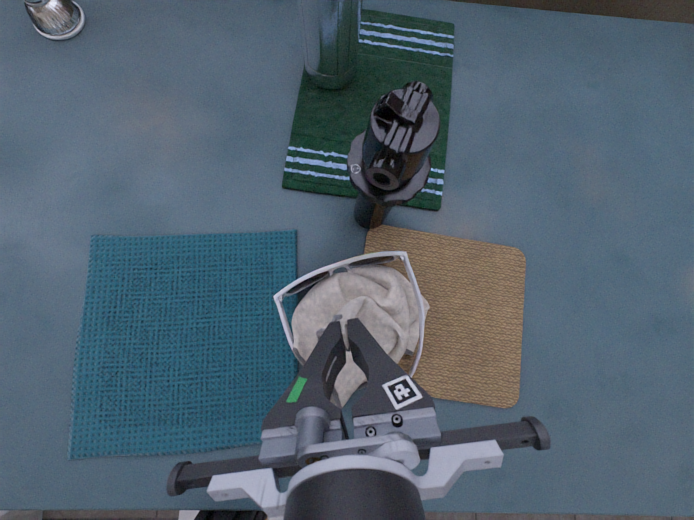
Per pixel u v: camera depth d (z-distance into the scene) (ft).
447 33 1.133
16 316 0.882
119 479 0.828
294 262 0.953
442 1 1.173
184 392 0.870
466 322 0.950
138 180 0.975
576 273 1.016
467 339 0.941
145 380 0.869
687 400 0.965
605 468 0.914
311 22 0.814
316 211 0.995
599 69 1.165
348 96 1.061
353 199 1.011
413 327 0.912
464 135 1.079
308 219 0.989
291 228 0.980
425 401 0.397
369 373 0.465
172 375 0.876
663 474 0.922
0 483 0.810
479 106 1.104
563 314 0.988
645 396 0.959
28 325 0.880
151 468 0.837
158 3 1.091
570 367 0.960
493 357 0.936
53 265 0.913
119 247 0.926
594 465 0.913
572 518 3.128
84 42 1.046
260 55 1.082
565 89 1.140
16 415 0.839
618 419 0.941
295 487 0.306
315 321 0.866
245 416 0.868
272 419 0.415
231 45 1.081
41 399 0.850
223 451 0.856
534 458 0.906
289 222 0.983
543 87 1.135
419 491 0.325
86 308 0.890
